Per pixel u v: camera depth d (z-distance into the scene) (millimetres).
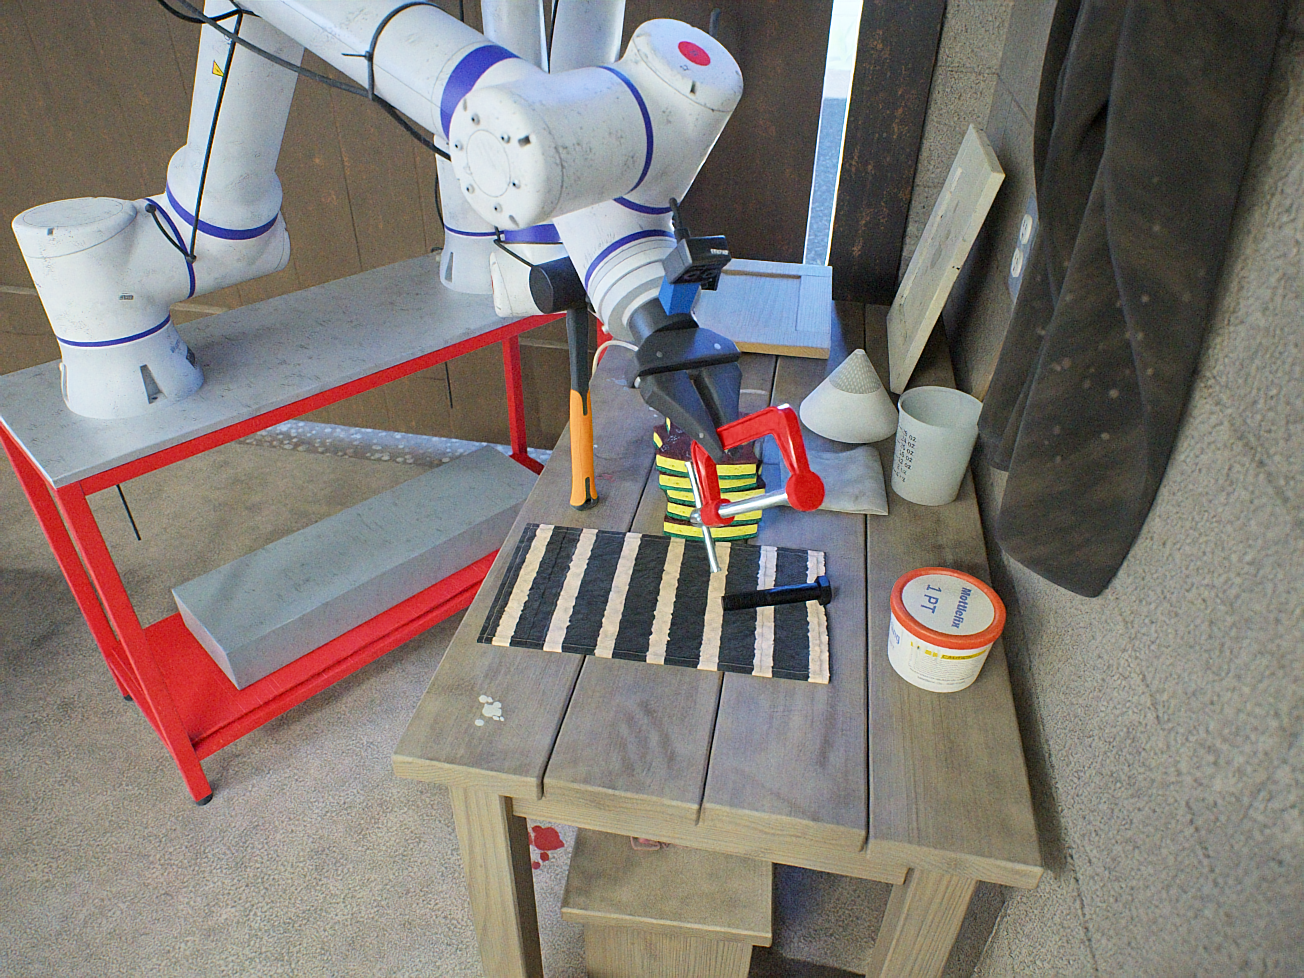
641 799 798
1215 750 549
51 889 1507
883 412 1301
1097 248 632
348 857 1566
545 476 1210
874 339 1585
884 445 1293
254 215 1331
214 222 1308
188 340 1577
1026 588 1002
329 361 1520
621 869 1126
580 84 654
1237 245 600
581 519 1132
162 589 2129
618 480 1206
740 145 2025
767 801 795
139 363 1344
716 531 1085
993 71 1575
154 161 2321
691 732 857
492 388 2522
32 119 2318
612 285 787
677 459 1020
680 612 988
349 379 1492
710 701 889
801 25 1866
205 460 2588
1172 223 567
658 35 710
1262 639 511
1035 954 825
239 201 1305
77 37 2172
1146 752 645
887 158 1676
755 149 2024
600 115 651
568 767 821
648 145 692
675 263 735
